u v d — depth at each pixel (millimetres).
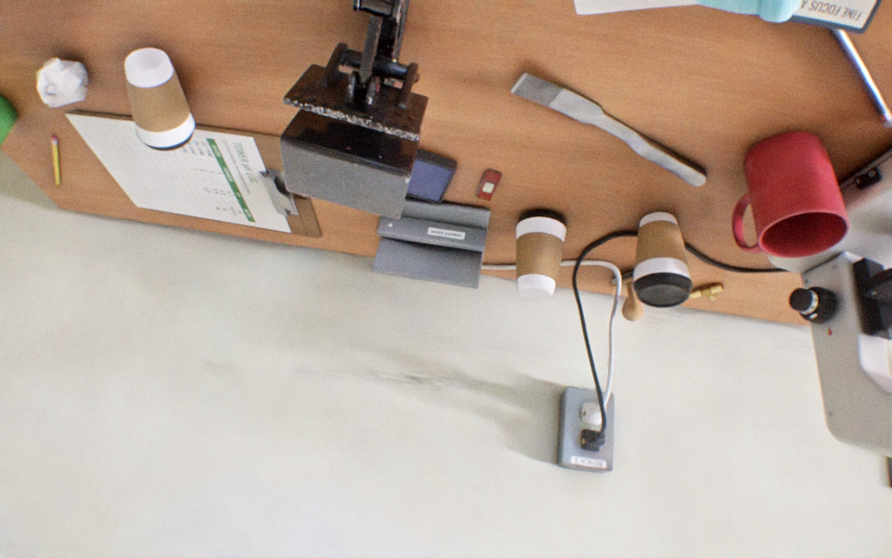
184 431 689
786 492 670
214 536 623
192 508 638
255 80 484
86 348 742
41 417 683
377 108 358
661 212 563
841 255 493
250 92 500
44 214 866
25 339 743
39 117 584
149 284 803
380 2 310
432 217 636
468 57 422
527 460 689
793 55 356
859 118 391
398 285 818
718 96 409
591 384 746
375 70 401
